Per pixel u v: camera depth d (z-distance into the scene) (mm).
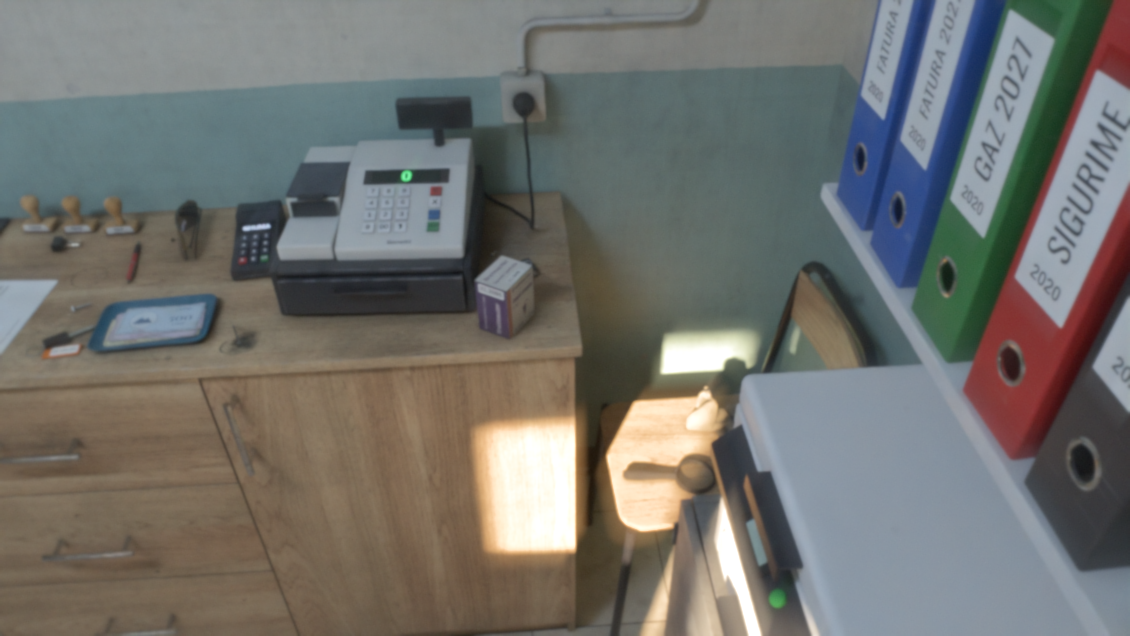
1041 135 563
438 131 1507
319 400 1392
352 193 1434
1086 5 508
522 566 1724
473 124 1629
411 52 1531
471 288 1384
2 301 1456
